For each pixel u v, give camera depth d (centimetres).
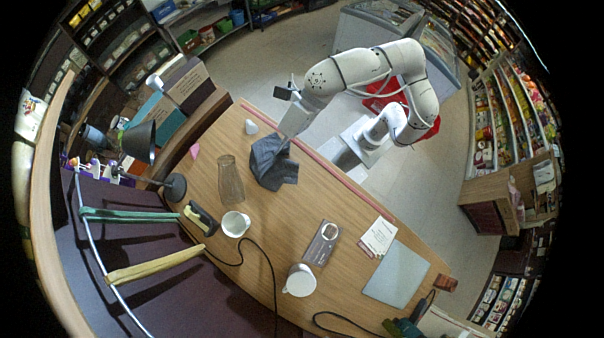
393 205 133.7
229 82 173.5
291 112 37.7
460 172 139.8
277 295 45.2
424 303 36.3
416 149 148.4
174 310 19.9
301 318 42.3
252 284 46.4
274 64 179.9
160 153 54.2
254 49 190.5
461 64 216.4
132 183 49.7
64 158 16.7
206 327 21.5
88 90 78.9
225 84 172.9
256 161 53.9
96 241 15.1
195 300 27.4
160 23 100.0
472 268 100.3
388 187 138.4
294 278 37.3
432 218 127.6
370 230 50.4
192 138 61.3
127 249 22.5
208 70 182.1
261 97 165.6
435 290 39.7
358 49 24.2
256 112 63.1
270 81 171.8
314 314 42.3
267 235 51.1
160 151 54.4
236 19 169.2
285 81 171.4
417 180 139.3
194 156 56.9
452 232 120.7
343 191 54.6
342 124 155.8
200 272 39.2
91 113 79.8
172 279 27.8
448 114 163.6
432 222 126.5
